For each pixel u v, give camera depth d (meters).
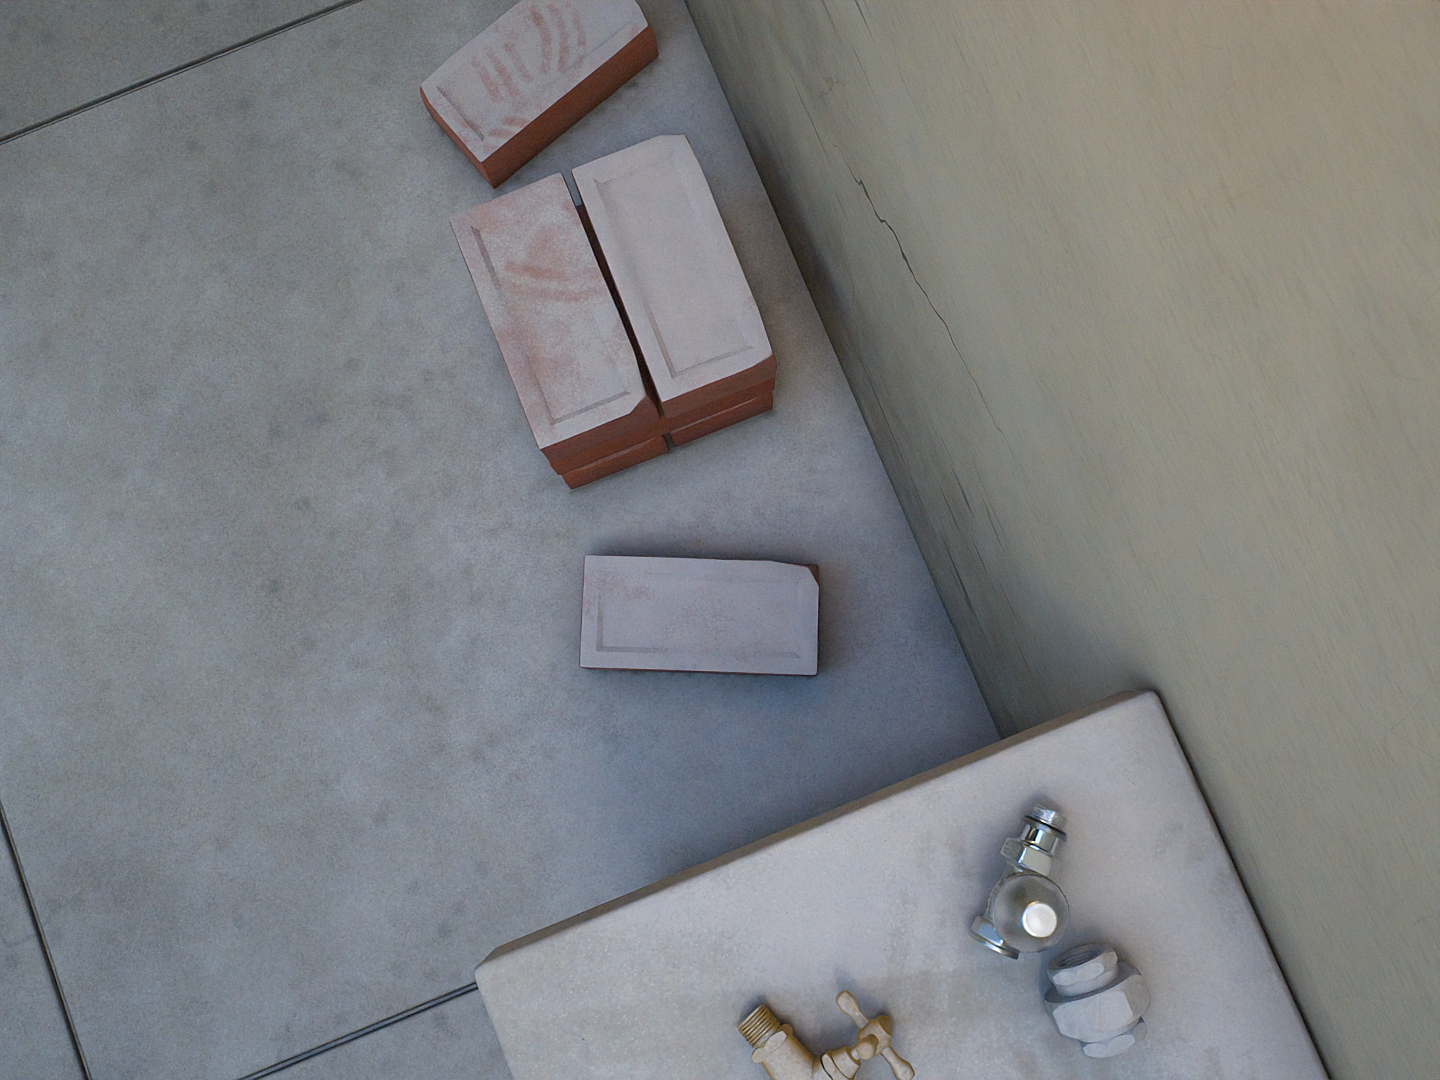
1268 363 0.483
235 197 1.467
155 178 1.472
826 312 1.368
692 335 1.205
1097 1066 0.740
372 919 1.371
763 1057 0.723
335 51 1.483
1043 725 0.801
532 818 1.378
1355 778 0.553
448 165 1.463
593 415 1.195
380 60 1.480
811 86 1.025
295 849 1.382
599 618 1.326
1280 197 0.430
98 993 1.371
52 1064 1.364
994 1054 0.742
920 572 1.395
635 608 1.328
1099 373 0.658
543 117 1.397
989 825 0.757
